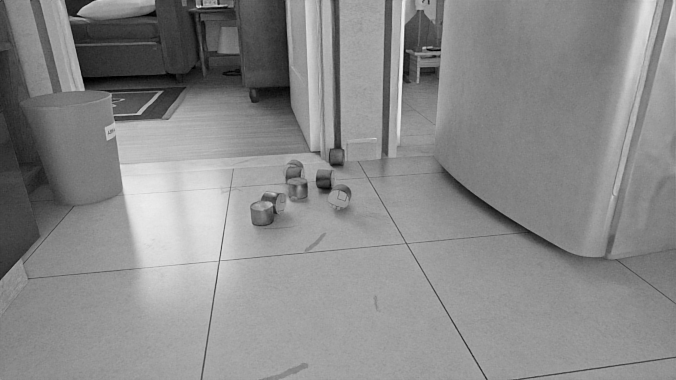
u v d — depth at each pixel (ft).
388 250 3.638
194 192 4.758
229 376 2.455
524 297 3.058
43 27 4.687
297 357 2.578
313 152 5.913
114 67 10.283
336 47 5.327
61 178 4.356
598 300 3.019
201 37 10.936
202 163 5.577
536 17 3.257
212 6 10.630
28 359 2.589
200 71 12.352
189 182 5.014
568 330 2.755
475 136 4.180
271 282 3.253
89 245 3.769
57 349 2.659
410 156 5.722
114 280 3.299
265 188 4.833
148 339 2.728
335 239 3.811
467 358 2.555
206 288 3.195
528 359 2.542
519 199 3.700
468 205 4.387
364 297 3.079
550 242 3.723
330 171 4.719
